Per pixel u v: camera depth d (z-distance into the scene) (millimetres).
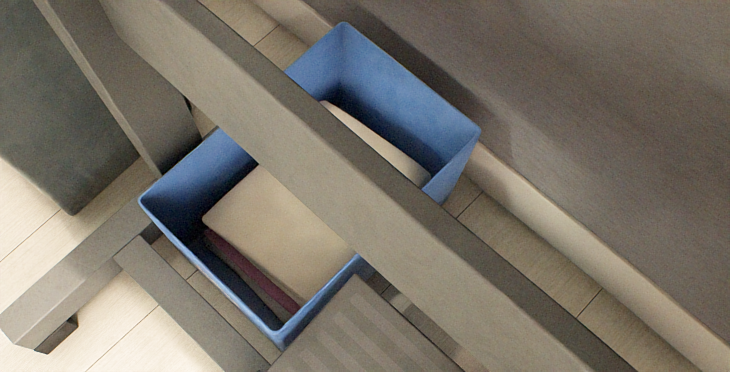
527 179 597
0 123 490
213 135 527
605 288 630
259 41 732
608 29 390
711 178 419
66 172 602
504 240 652
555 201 589
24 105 497
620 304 629
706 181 424
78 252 581
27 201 675
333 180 268
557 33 426
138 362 619
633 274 572
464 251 227
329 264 558
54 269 576
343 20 633
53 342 611
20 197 676
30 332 564
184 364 618
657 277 555
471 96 563
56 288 571
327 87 637
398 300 634
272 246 563
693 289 527
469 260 226
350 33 565
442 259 239
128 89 427
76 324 627
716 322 537
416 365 468
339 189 271
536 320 219
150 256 579
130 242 584
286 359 494
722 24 340
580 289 634
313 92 619
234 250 598
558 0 403
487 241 652
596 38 403
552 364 236
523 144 558
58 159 579
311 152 262
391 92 591
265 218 572
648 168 458
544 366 244
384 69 568
